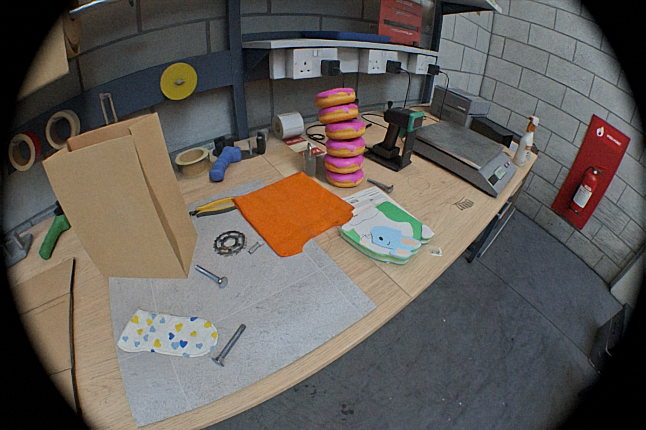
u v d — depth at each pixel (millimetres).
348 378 984
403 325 1209
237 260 438
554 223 1697
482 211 582
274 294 388
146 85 542
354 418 820
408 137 647
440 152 726
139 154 302
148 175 326
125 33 444
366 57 716
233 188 613
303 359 307
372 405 870
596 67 877
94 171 249
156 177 342
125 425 167
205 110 770
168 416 202
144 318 311
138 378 233
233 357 296
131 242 328
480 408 772
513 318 1163
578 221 1448
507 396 783
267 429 757
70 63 366
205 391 247
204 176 661
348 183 618
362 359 1063
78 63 389
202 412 223
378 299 390
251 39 654
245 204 541
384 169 718
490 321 1174
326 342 330
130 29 447
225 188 618
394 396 899
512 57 1516
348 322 354
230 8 555
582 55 942
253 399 252
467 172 672
